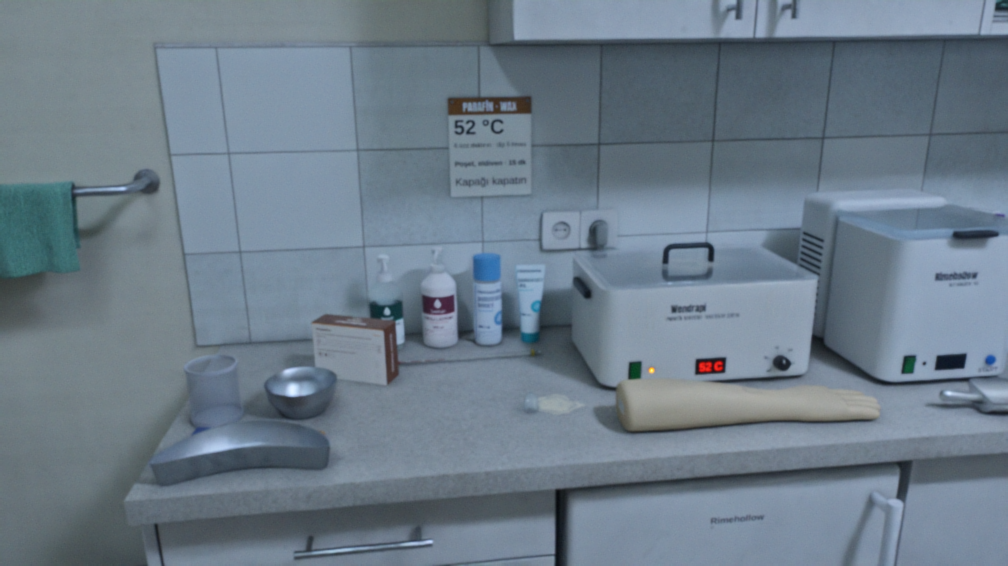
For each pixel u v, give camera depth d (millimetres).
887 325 1331
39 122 1437
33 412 1594
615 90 1559
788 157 1650
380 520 1142
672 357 1344
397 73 1491
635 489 1169
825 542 1243
